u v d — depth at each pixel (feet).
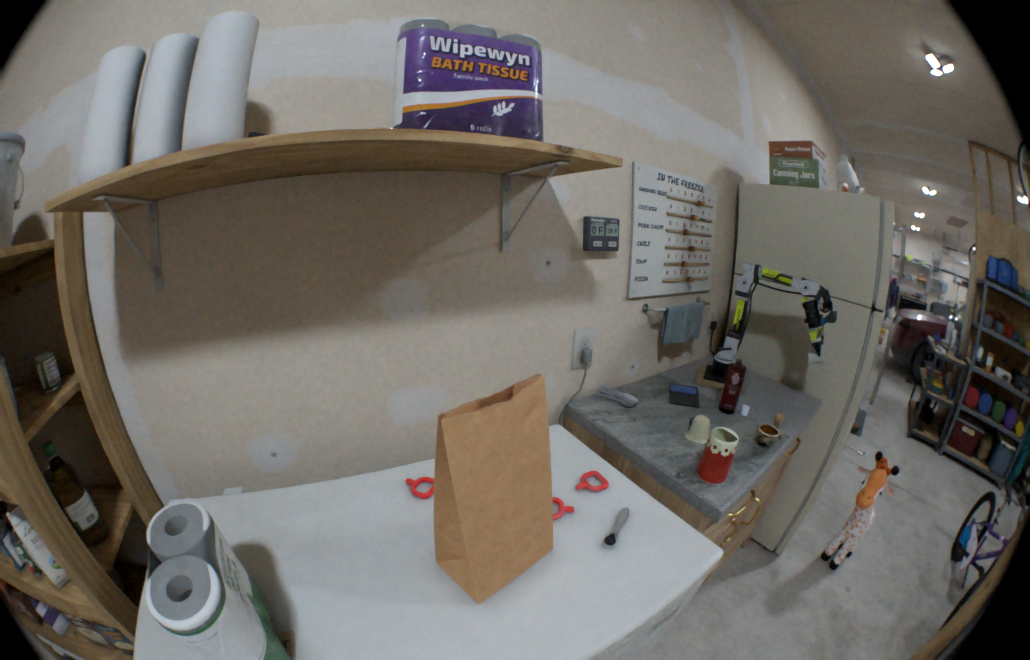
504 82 1.961
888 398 7.645
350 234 2.342
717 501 2.076
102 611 0.559
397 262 2.560
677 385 3.889
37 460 1.013
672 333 3.999
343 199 2.245
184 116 1.182
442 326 2.870
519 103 2.044
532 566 1.736
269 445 2.429
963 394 3.139
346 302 2.465
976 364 2.718
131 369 1.705
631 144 3.227
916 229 14.925
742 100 4.031
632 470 2.842
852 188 3.346
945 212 7.726
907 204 11.239
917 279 17.317
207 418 2.124
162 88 0.949
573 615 1.391
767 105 4.472
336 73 1.906
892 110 4.024
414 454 3.078
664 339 3.917
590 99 2.869
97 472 1.551
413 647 1.197
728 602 3.336
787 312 3.802
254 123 1.764
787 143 3.349
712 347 5.009
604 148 3.093
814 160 3.023
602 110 2.961
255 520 1.838
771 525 3.969
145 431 1.837
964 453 2.775
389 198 2.393
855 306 2.814
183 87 1.075
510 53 1.903
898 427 5.880
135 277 1.599
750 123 4.253
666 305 4.125
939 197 6.738
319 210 2.189
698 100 3.542
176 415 1.978
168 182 1.233
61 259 0.984
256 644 0.763
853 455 5.575
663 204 3.599
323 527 1.916
